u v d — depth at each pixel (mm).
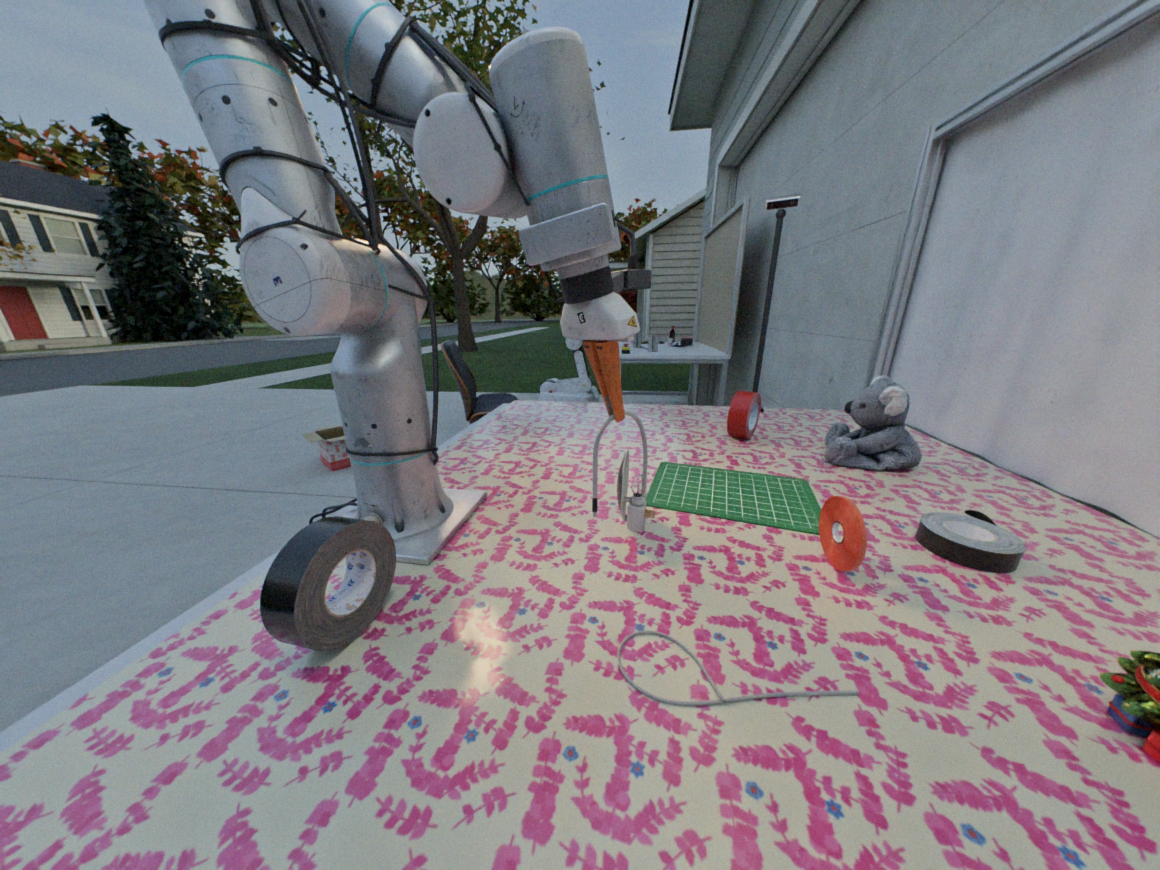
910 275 1116
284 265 397
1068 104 727
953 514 580
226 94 369
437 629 421
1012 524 607
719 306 3216
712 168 3877
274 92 390
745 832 254
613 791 277
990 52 1033
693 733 314
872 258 1509
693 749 303
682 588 478
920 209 1070
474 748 306
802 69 2096
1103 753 296
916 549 548
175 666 381
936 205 1047
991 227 882
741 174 3380
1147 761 290
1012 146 840
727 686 353
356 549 403
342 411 530
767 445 974
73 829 261
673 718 326
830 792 275
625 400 4878
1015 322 816
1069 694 341
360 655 390
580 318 470
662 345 3705
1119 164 641
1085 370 681
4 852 250
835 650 388
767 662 376
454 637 410
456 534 602
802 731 314
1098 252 665
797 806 267
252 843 252
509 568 520
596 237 373
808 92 2116
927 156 1025
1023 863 238
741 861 241
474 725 323
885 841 249
